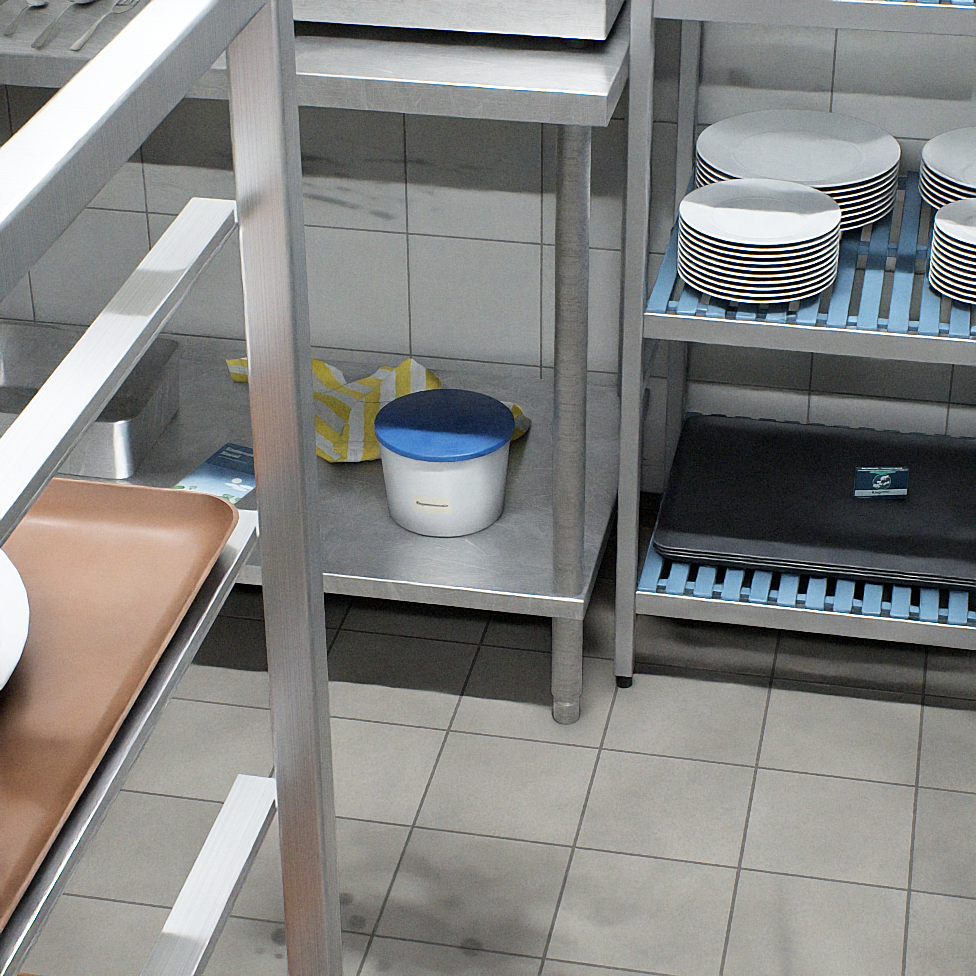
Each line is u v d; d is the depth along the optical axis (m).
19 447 0.843
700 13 2.570
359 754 2.935
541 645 3.143
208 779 2.892
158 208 3.421
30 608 1.042
